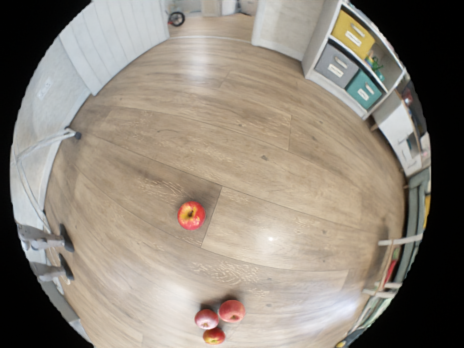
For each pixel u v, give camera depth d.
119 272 0.293
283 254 0.337
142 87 0.541
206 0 0.915
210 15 1.268
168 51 0.684
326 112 0.522
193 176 0.405
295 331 0.208
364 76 0.297
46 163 0.324
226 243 0.349
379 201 0.377
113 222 0.348
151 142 0.438
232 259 0.335
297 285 0.298
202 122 0.464
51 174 0.380
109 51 0.420
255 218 0.371
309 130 0.473
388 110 0.260
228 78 0.551
